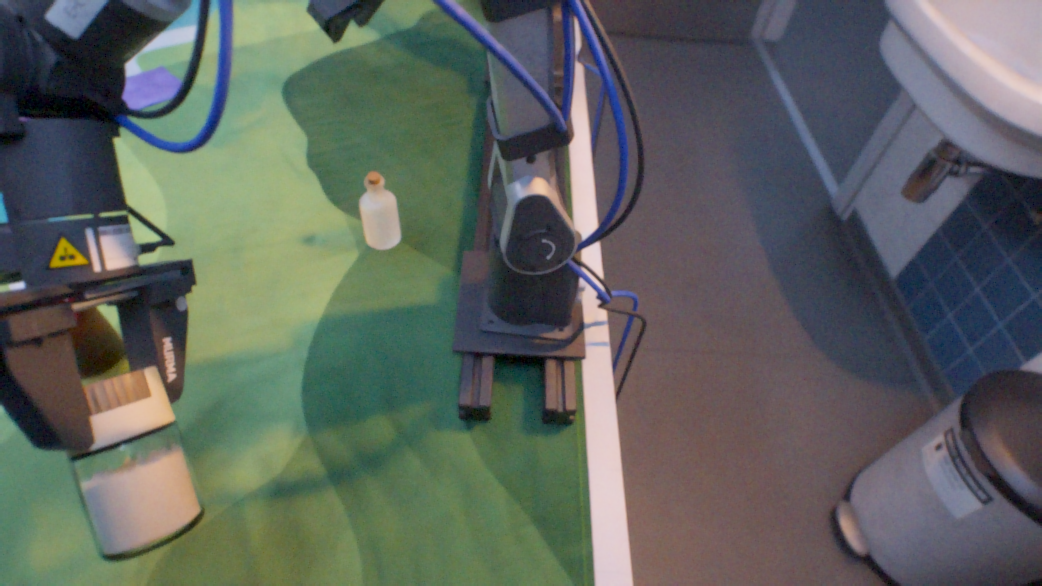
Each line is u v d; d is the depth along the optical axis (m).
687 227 1.777
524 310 0.541
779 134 2.149
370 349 0.575
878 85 2.449
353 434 0.516
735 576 1.130
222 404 0.525
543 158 0.417
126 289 0.380
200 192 0.702
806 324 1.561
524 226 0.439
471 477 0.499
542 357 0.547
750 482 1.258
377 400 0.539
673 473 1.258
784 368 1.461
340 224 0.684
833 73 2.487
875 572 1.150
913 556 1.058
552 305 0.539
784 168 2.013
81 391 0.331
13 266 0.342
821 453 1.316
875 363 1.493
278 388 0.539
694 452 1.294
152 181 0.708
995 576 0.967
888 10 1.019
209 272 0.622
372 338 0.583
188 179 0.715
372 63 0.923
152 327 0.382
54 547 0.439
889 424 1.379
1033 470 0.849
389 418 0.528
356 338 0.582
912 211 1.534
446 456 0.509
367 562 0.449
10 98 0.301
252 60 0.902
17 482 0.467
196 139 0.293
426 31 1.004
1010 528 0.881
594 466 0.517
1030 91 0.766
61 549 0.438
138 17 0.298
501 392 0.555
